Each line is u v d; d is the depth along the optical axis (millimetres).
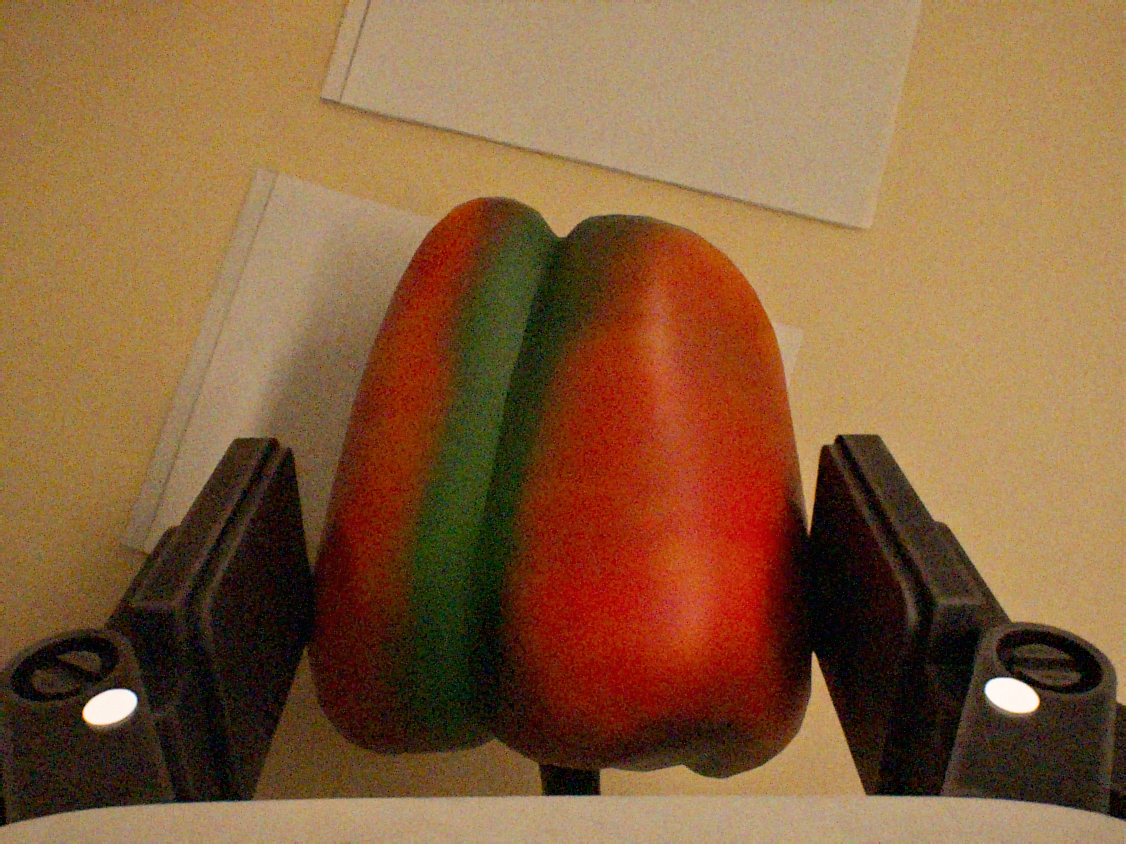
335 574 133
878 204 201
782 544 128
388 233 202
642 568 118
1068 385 197
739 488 125
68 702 90
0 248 202
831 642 130
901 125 203
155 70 206
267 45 207
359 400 142
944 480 195
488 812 70
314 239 202
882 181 202
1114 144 202
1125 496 194
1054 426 196
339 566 133
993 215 201
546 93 205
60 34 208
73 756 84
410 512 128
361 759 189
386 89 205
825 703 190
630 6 207
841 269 200
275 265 201
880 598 110
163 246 202
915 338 198
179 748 100
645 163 203
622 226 140
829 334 198
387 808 71
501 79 205
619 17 207
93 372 199
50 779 82
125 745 85
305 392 198
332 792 189
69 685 93
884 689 109
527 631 119
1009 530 193
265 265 201
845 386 197
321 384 198
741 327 137
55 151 204
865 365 197
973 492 194
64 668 97
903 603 103
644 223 141
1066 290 199
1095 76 204
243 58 206
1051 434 195
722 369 131
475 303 138
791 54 205
